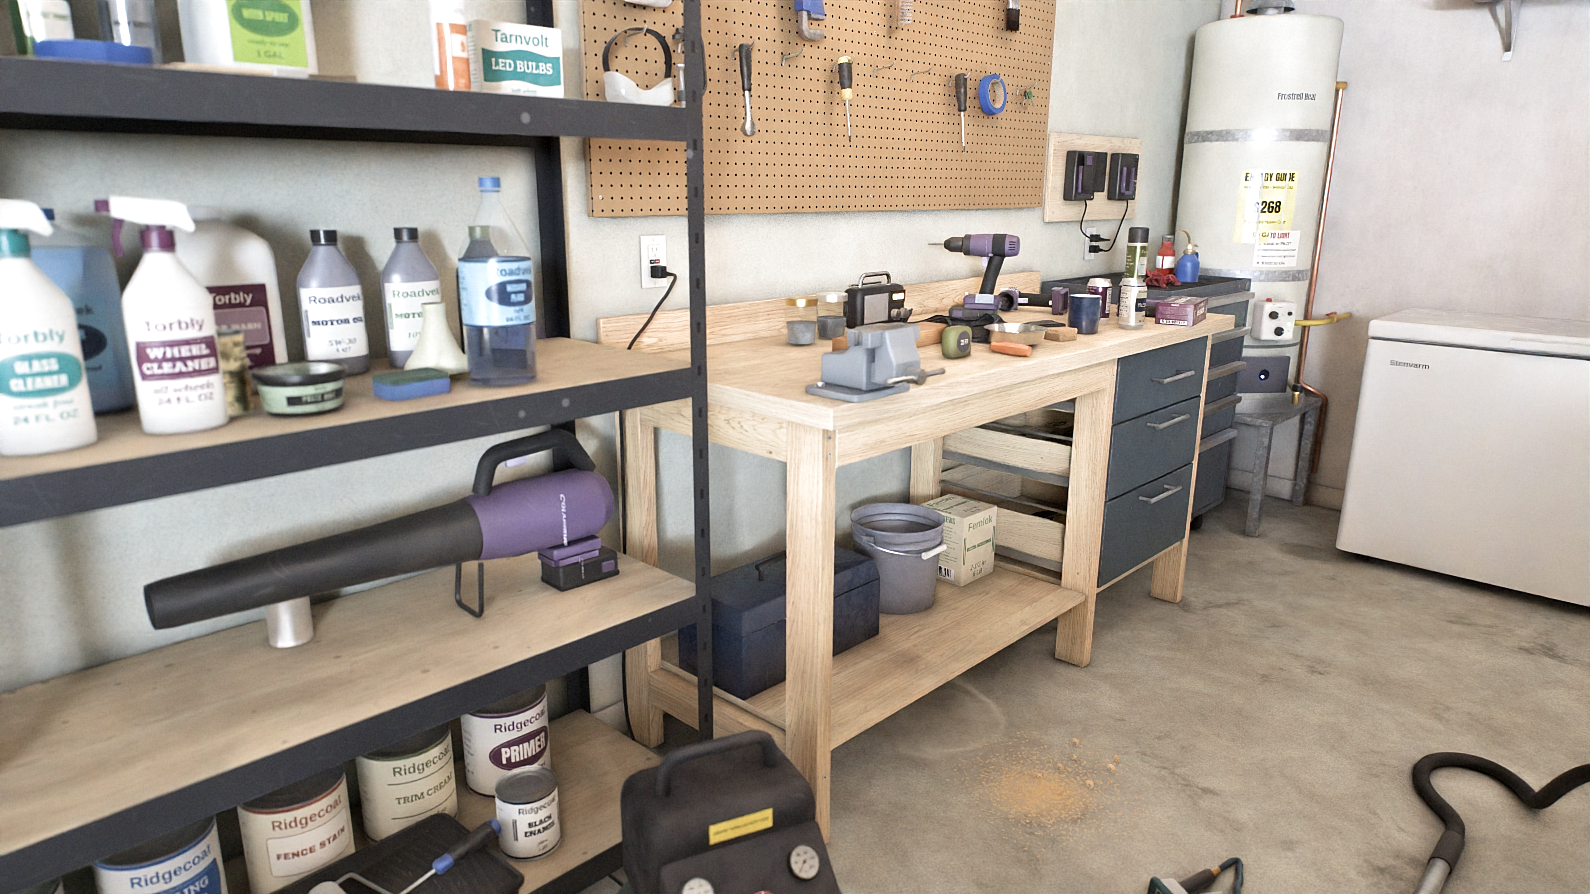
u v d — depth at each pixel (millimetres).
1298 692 2617
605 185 2065
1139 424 2703
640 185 2128
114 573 1568
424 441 1398
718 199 2292
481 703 1547
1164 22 3739
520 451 1754
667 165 2170
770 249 2474
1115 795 2170
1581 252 3414
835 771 2252
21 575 1481
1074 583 2712
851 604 2335
